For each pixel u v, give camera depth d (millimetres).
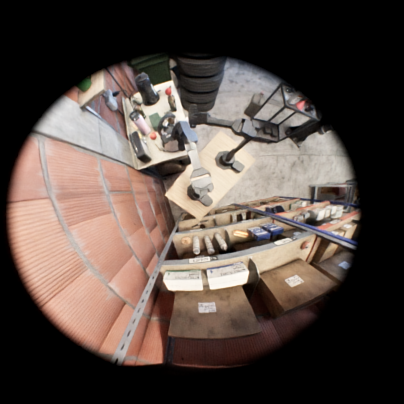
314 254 315
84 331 108
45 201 143
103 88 148
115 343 154
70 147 204
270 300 270
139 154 520
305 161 1045
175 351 207
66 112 135
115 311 245
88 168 297
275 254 342
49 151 136
